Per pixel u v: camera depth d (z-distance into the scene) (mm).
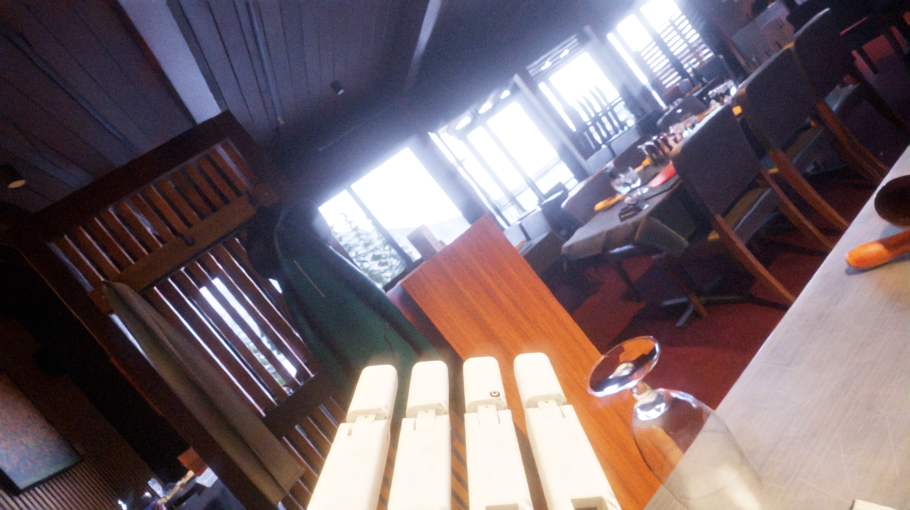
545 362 162
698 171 1918
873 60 4212
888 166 2453
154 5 1819
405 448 122
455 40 5243
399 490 107
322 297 1298
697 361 2146
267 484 1167
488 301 1400
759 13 6760
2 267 3046
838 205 2465
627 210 2200
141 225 1328
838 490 343
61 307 3834
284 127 4143
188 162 1386
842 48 2426
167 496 2149
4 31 1707
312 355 1291
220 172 4031
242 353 1348
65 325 3820
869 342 438
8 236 1204
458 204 5257
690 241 2170
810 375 453
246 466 1158
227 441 1163
